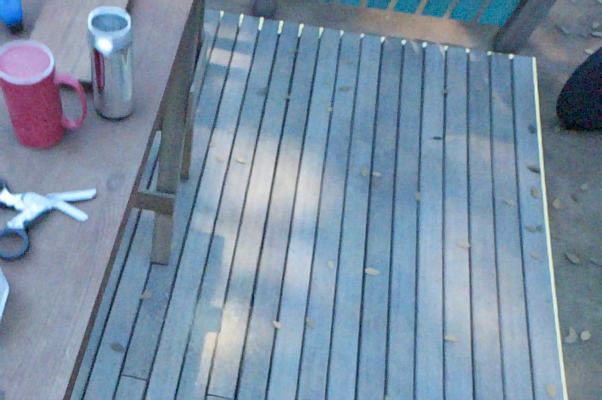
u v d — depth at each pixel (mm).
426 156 1741
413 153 1747
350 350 1425
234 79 1878
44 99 596
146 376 1373
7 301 563
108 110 667
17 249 593
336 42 1976
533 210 1654
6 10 712
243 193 1652
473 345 1448
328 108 1821
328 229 1600
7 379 525
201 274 1518
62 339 546
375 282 1522
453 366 1414
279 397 1359
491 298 1510
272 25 2010
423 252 1575
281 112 1813
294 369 1395
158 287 1491
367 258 1560
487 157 1746
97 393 1349
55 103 614
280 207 1632
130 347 1408
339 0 1949
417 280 1537
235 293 1492
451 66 1933
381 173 1705
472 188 1687
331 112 1828
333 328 1457
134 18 774
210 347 1416
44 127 630
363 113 1822
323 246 1572
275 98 1842
